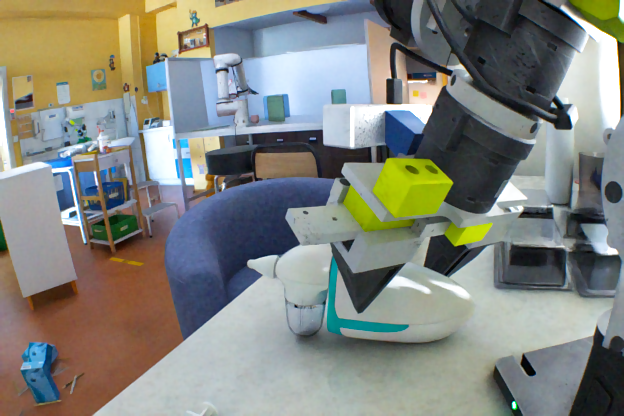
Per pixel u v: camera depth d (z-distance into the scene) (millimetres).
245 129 3236
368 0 3865
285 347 301
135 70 5462
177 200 4724
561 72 166
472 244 261
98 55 5049
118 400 237
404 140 242
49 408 1264
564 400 184
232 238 1538
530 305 312
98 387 1441
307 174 1868
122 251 3107
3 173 2245
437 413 213
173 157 5489
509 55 166
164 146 5505
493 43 170
